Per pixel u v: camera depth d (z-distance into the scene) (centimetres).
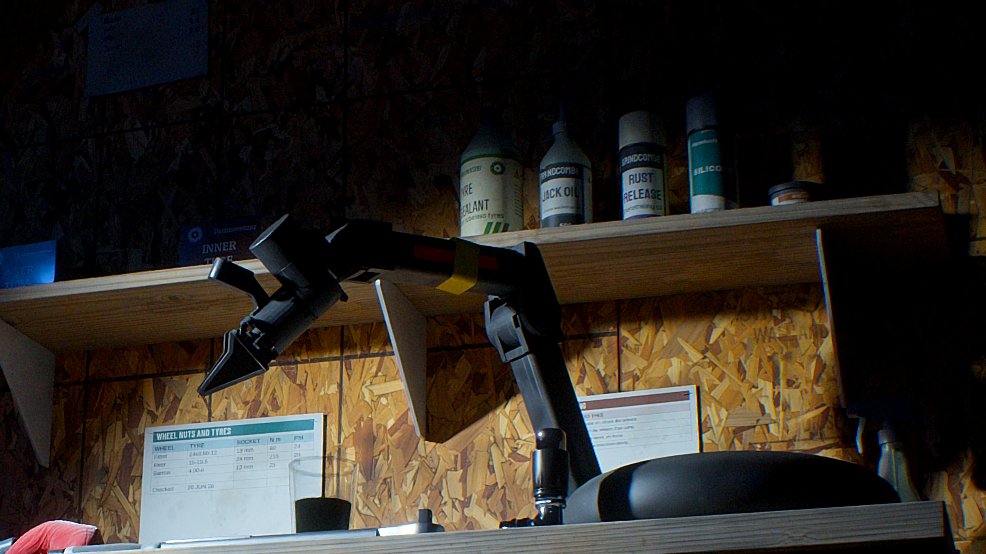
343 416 292.3
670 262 264.2
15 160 327.5
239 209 308.1
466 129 296.0
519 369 252.0
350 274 240.8
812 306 267.7
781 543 193.3
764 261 261.8
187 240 300.6
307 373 296.4
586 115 288.7
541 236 260.7
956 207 262.5
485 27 299.0
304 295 237.7
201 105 315.8
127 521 302.2
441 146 297.0
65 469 308.8
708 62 282.9
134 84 321.3
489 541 205.8
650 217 255.3
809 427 263.8
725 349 271.4
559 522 209.1
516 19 297.3
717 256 261.1
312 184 304.1
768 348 268.9
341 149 303.6
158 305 290.7
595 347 279.3
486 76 296.9
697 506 203.9
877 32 273.3
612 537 200.6
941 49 268.7
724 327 272.2
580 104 289.5
